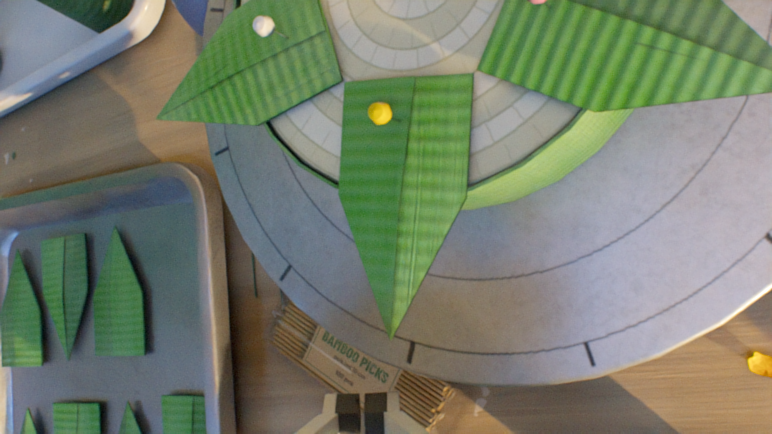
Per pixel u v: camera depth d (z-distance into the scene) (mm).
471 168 201
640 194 218
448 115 202
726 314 204
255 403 372
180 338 400
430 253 204
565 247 229
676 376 270
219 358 358
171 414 393
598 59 180
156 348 409
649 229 216
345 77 224
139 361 415
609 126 210
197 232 364
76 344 444
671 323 212
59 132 463
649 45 173
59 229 457
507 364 237
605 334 221
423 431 245
